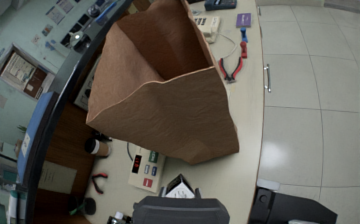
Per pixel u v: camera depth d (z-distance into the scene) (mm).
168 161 481
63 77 420
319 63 1024
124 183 515
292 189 792
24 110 3034
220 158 415
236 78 504
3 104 2423
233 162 394
